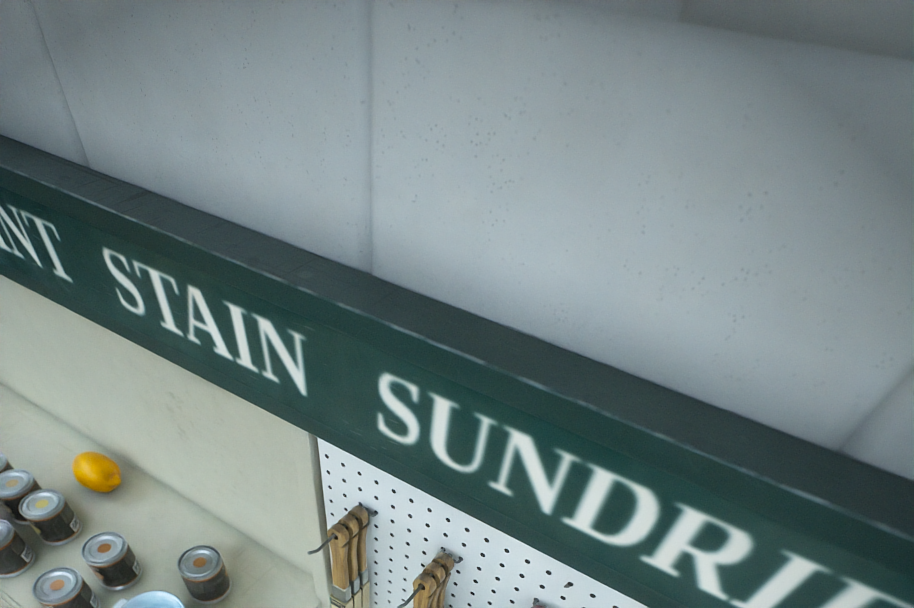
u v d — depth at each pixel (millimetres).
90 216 556
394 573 738
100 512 1019
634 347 390
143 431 956
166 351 646
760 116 277
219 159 490
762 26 259
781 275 315
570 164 338
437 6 324
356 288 458
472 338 420
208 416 786
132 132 527
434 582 591
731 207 308
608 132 317
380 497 637
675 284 349
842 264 297
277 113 428
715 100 283
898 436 335
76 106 547
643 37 283
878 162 265
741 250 318
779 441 361
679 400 383
